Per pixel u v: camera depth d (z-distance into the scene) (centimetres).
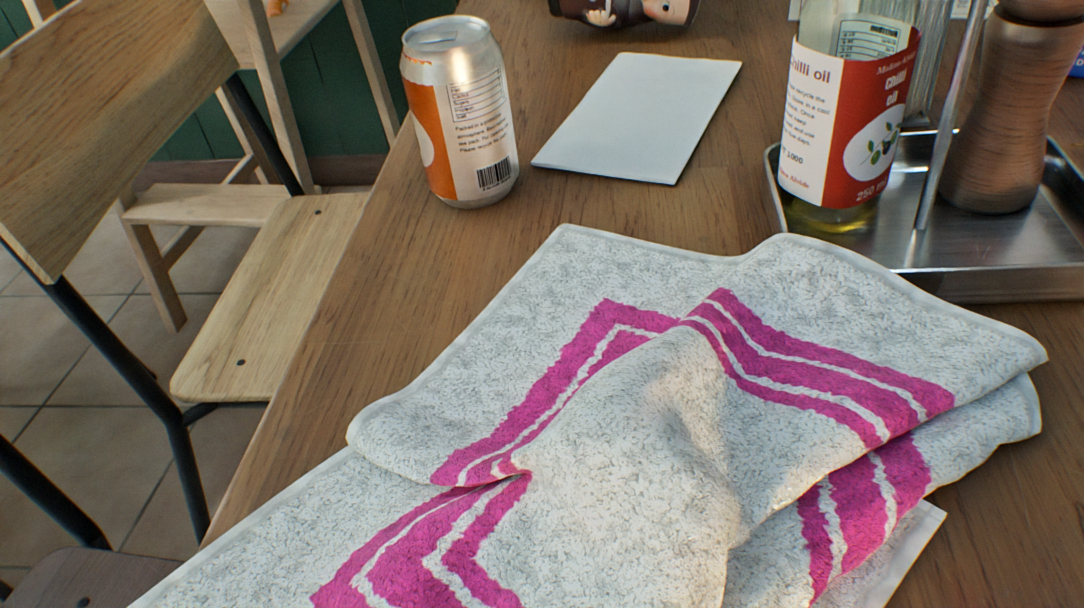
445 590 29.9
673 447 28.9
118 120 85.3
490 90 48.8
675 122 59.1
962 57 39.5
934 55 51.7
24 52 74.8
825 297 40.1
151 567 69.7
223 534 35.4
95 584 69.1
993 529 32.0
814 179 45.7
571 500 29.5
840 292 40.0
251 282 100.3
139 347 164.4
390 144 181.8
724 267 45.4
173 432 85.4
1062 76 41.6
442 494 35.3
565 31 76.2
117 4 87.7
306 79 186.5
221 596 33.1
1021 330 40.0
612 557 28.1
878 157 44.6
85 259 192.2
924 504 32.5
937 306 38.9
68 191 76.2
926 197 44.9
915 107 54.0
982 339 37.0
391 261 50.5
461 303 46.5
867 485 31.8
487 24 48.9
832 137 43.4
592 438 29.3
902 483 31.5
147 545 126.6
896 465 32.5
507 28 78.4
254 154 191.7
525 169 57.4
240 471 38.6
